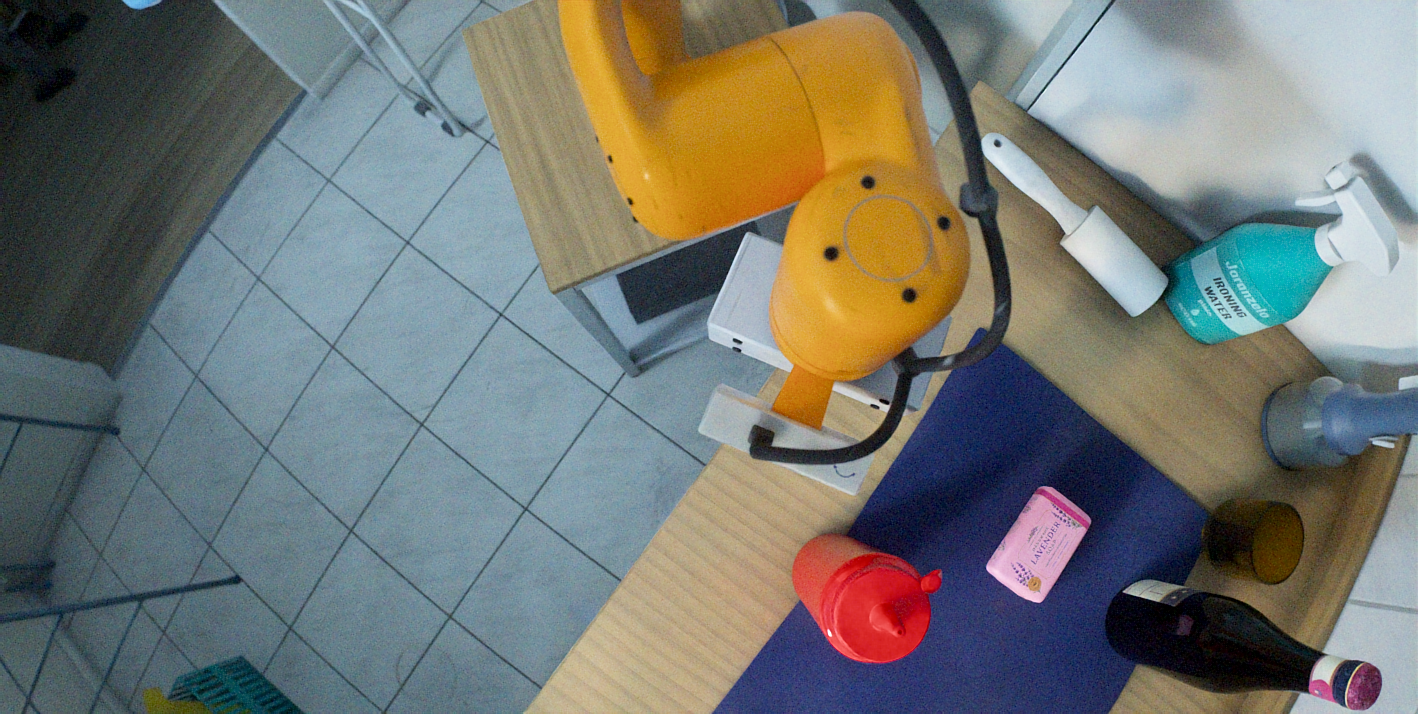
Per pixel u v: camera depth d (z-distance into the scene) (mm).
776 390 645
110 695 1408
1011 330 652
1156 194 649
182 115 1658
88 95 1679
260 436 1535
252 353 1562
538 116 844
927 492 629
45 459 1368
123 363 1557
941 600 616
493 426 1540
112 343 1567
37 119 1674
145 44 1698
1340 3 335
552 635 1479
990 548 622
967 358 327
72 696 1298
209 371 1556
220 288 1585
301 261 1593
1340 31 352
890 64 281
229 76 1672
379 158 1628
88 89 1682
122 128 1658
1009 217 667
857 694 604
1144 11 471
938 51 227
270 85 1664
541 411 1544
